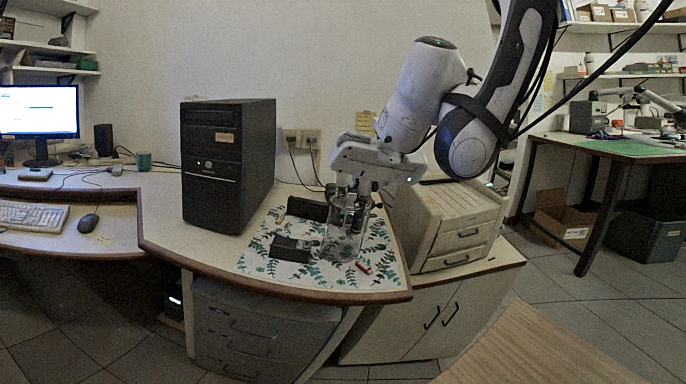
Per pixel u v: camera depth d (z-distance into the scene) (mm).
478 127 115
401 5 677
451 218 291
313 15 879
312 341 292
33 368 250
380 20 731
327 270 356
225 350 411
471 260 190
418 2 632
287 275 369
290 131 904
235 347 396
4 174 849
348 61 809
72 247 557
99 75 1608
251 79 1027
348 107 808
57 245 550
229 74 1083
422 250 323
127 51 1450
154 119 1323
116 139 1504
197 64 1175
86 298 853
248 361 367
